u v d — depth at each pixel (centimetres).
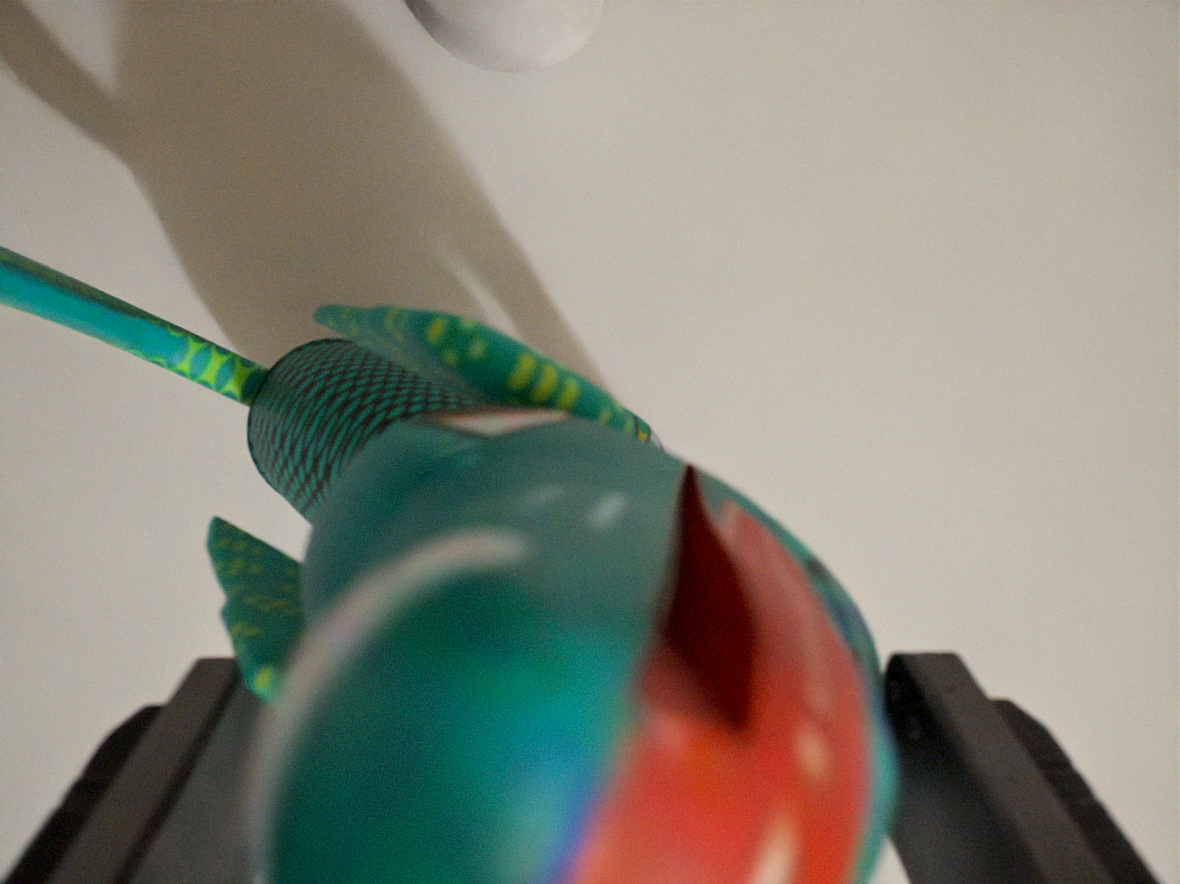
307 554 7.5
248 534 14.8
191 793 8.5
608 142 33.7
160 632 33.1
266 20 34.9
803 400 32.5
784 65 33.6
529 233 33.6
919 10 33.4
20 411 34.1
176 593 33.2
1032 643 31.3
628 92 33.8
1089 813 8.5
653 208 33.4
